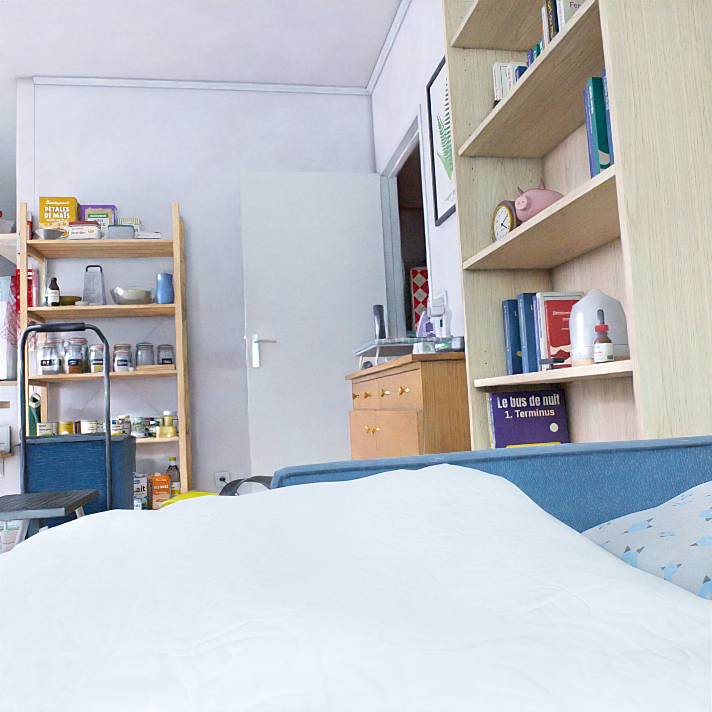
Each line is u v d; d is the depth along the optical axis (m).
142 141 3.741
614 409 1.504
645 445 0.874
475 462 0.815
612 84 1.020
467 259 1.739
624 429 1.468
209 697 0.239
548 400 1.708
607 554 0.477
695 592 0.520
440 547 0.446
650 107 1.027
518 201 1.429
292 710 0.228
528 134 1.632
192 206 3.764
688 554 0.560
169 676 0.254
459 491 0.578
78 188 3.652
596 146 1.205
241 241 3.801
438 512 0.533
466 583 0.363
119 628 0.294
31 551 0.436
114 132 3.715
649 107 1.026
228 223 3.795
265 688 0.237
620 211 1.015
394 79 3.460
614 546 0.643
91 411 3.567
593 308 1.243
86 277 3.389
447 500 0.563
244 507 0.552
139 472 3.587
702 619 0.293
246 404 3.728
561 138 1.668
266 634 0.265
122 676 0.258
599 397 1.566
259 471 3.531
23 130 3.621
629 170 1.009
